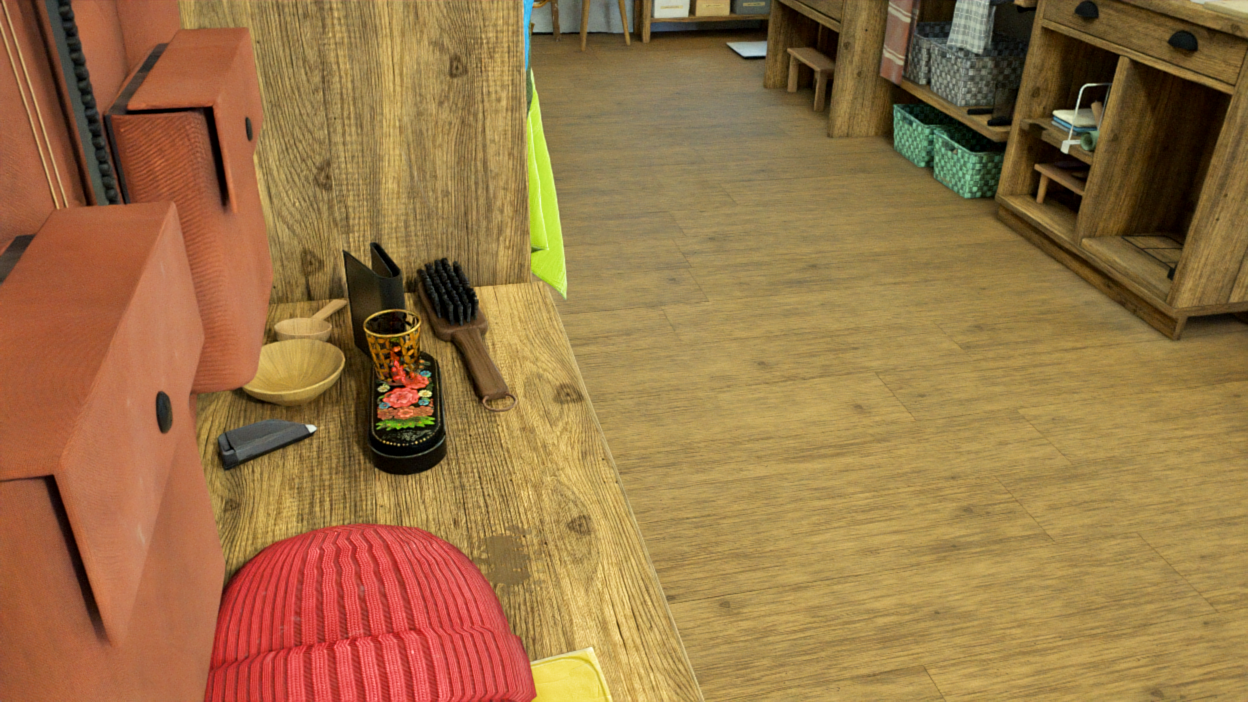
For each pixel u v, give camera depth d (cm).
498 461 85.7
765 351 263.5
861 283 300.3
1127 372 257.3
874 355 262.7
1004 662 171.5
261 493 81.3
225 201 47.0
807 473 217.4
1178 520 205.6
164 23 57.4
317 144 104.8
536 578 73.3
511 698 61.2
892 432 231.7
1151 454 225.8
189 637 32.0
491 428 90.0
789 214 347.1
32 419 21.7
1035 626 179.0
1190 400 246.1
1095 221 299.3
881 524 202.8
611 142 412.2
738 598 183.8
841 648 173.6
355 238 110.7
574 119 438.9
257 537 76.7
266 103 101.6
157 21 56.8
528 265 117.1
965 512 206.7
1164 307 270.5
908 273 307.0
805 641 174.9
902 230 336.4
